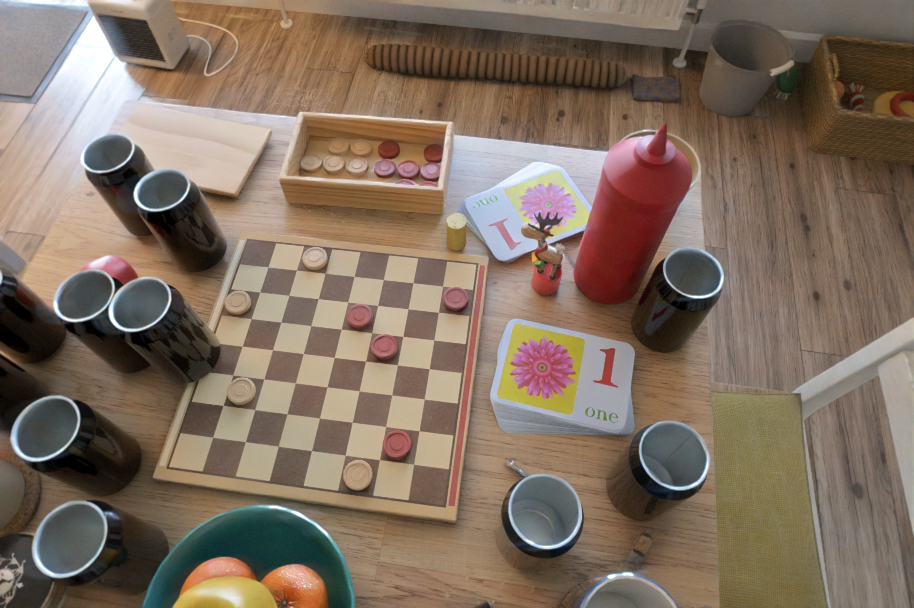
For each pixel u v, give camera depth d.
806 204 1.710
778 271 1.604
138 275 0.737
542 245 0.662
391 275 0.721
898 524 1.293
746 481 0.844
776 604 0.779
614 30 2.009
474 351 0.673
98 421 0.550
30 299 0.632
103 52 2.045
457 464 0.613
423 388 0.653
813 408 0.944
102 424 0.556
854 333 1.514
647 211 0.560
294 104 1.914
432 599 0.564
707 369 0.672
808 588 0.789
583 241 0.671
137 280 0.583
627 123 1.864
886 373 0.781
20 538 0.538
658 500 0.515
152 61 1.972
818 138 1.762
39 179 1.778
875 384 1.448
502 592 0.566
